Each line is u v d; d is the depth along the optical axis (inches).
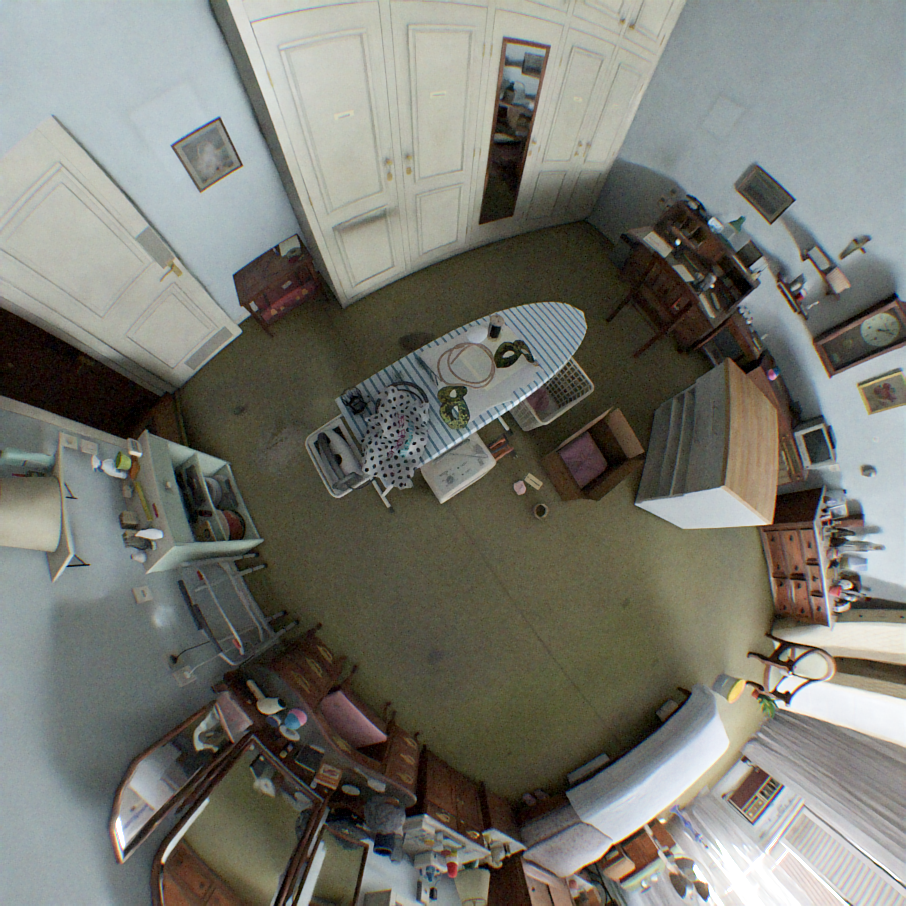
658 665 61.55
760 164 20.88
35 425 15.73
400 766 37.38
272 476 72.90
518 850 26.06
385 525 71.23
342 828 19.94
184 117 16.02
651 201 62.92
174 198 29.78
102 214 17.32
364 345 80.80
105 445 34.22
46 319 20.72
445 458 55.19
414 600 67.58
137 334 47.13
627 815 28.38
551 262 89.55
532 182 65.46
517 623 66.52
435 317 82.97
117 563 26.91
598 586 68.39
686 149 35.03
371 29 11.88
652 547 70.40
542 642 65.26
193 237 43.41
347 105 24.50
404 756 41.75
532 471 74.48
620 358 82.07
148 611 28.62
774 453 39.06
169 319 53.88
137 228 26.03
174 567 41.63
